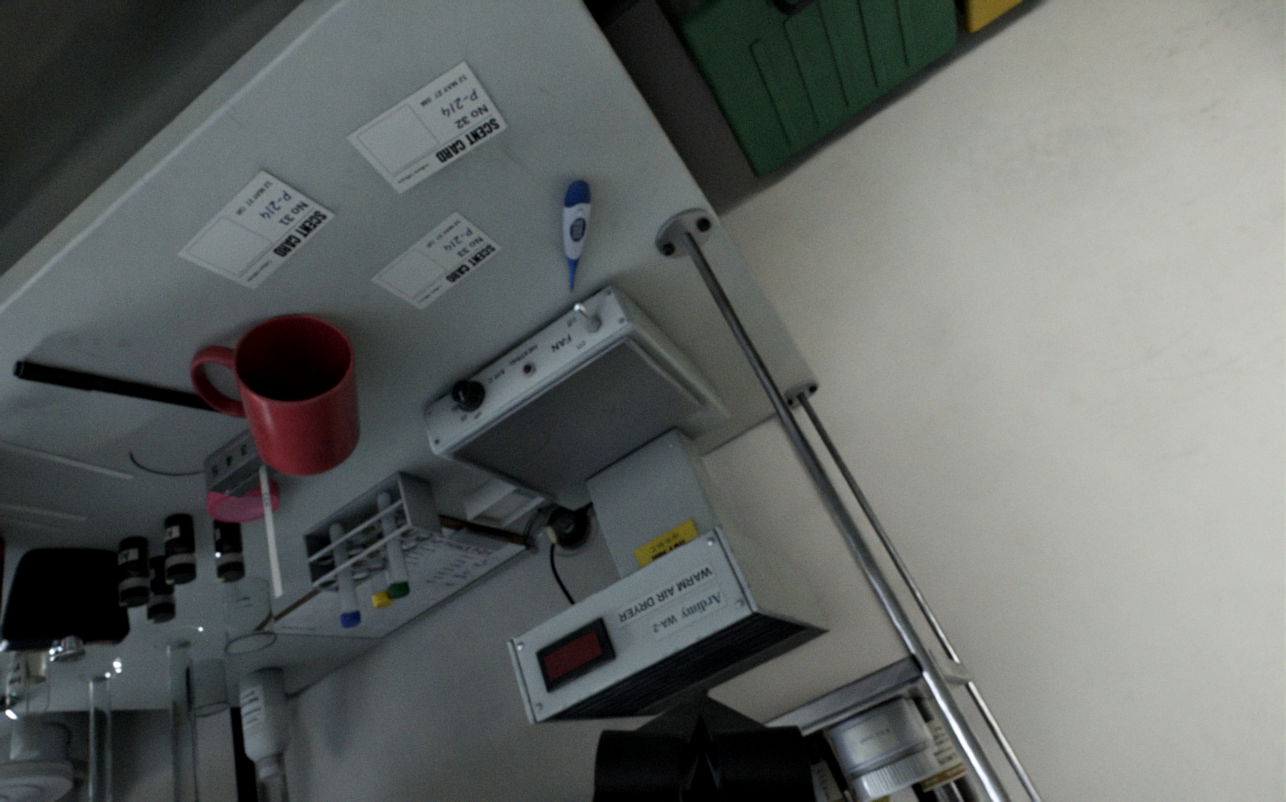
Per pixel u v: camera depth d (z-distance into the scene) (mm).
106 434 579
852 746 470
